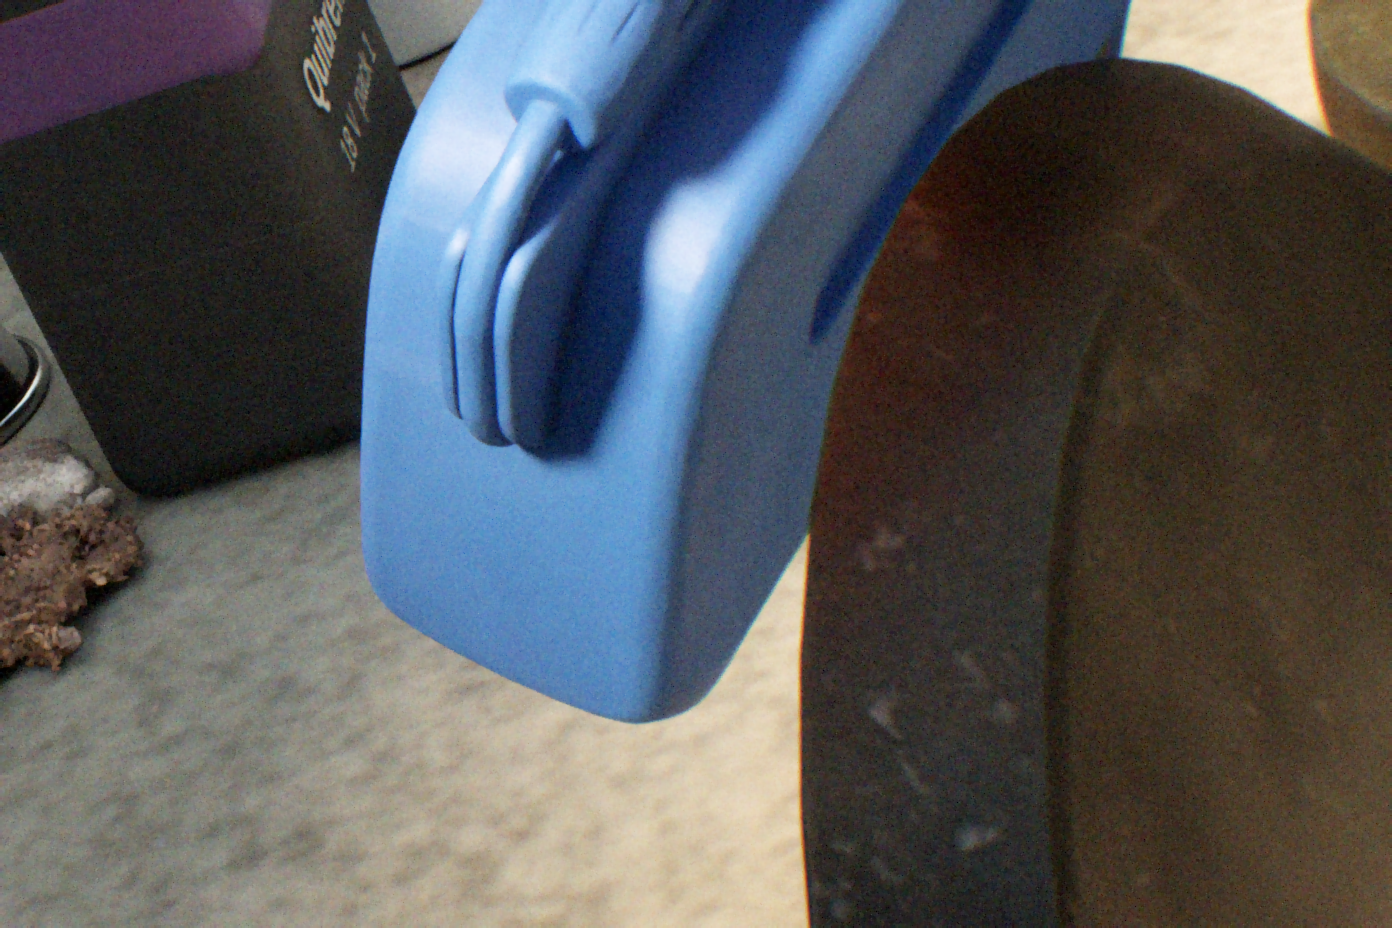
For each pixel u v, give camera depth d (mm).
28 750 561
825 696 223
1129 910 223
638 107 348
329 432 591
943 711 223
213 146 567
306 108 574
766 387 368
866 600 227
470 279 341
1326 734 250
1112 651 231
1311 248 272
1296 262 269
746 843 474
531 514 376
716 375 355
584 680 392
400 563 395
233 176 569
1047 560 230
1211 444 250
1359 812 250
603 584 377
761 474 381
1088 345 242
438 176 359
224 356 585
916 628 226
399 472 383
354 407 587
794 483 394
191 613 573
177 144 568
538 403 358
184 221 574
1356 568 261
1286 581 252
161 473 598
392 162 610
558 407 363
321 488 588
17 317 681
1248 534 250
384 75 620
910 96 371
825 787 220
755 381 363
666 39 342
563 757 505
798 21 358
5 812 550
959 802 220
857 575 228
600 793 495
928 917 217
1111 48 488
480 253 340
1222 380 254
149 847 527
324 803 519
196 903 512
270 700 545
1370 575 263
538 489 372
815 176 355
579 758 503
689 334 351
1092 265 249
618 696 391
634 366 355
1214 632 242
